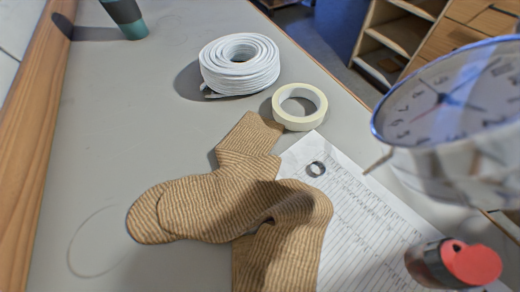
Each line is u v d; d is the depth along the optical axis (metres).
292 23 2.432
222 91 0.373
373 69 1.675
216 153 0.298
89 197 0.276
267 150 0.311
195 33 0.543
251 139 0.325
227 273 0.222
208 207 0.256
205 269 0.224
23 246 0.231
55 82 0.402
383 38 1.477
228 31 0.546
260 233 0.233
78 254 0.235
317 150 0.314
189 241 0.241
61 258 0.233
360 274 0.218
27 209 0.251
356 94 1.667
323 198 0.247
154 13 0.623
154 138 0.334
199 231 0.241
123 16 0.472
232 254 0.230
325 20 2.461
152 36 0.538
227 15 0.605
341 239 0.239
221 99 0.387
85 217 0.260
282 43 0.504
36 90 0.346
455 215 0.253
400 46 1.409
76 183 0.289
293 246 0.229
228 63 0.365
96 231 0.250
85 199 0.275
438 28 1.119
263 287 0.200
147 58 0.476
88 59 0.478
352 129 0.337
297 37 2.233
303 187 0.274
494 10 0.880
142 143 0.329
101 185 0.286
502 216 1.079
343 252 0.231
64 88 0.416
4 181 0.240
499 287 0.209
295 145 0.320
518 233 1.028
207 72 0.358
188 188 0.273
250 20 0.582
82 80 0.431
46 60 0.404
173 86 0.413
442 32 1.109
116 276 0.222
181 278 0.220
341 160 0.302
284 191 0.270
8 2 0.393
